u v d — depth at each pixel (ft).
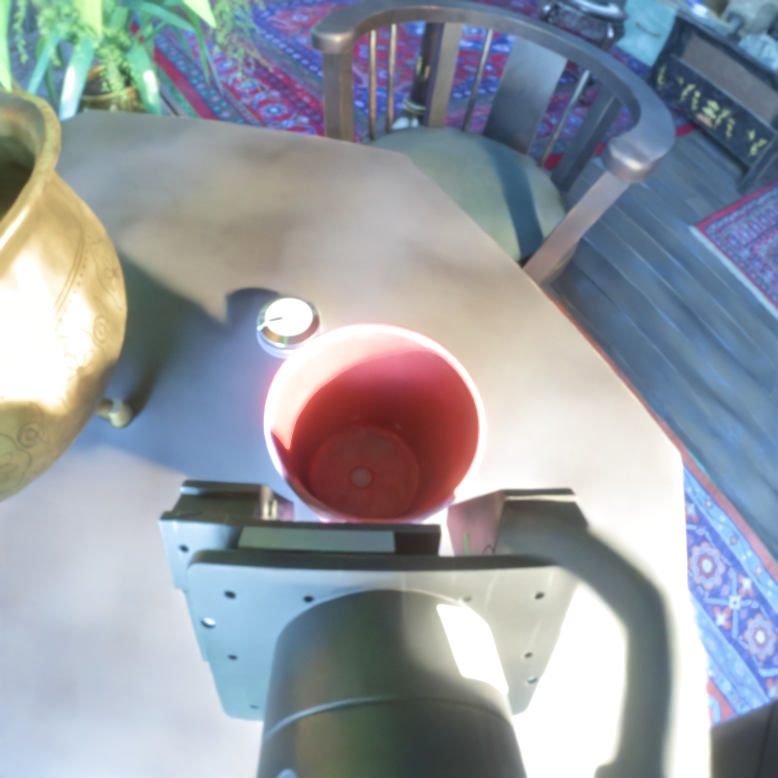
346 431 1.046
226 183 1.416
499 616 0.399
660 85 6.824
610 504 1.077
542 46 2.662
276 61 6.372
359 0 8.256
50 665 0.729
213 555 0.364
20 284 0.492
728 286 5.352
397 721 0.262
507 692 0.450
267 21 7.204
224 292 1.207
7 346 0.489
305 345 0.794
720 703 2.937
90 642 0.770
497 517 0.508
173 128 1.541
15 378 0.509
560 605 0.401
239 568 0.356
